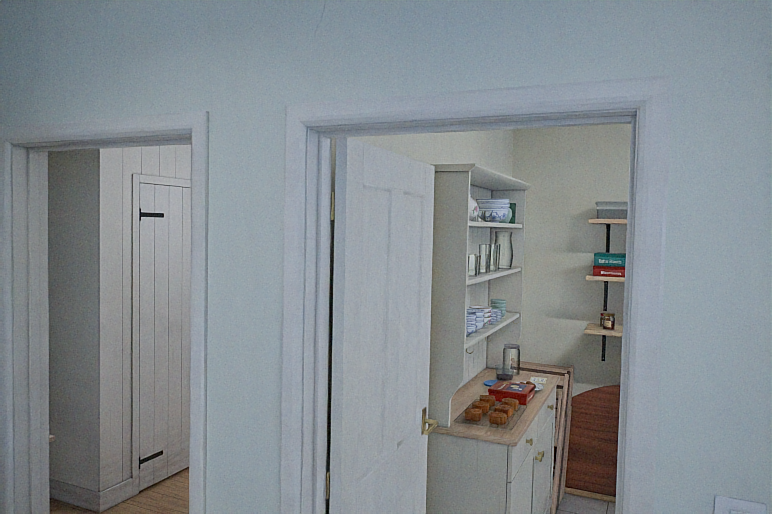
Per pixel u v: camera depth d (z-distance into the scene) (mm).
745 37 1103
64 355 3635
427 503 2628
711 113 1130
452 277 2544
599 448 3929
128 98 1746
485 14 1302
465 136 3170
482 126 1364
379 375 1878
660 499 1190
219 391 1644
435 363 2590
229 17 1586
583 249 4027
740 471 1130
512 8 1277
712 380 1144
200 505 1665
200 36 1629
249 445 1608
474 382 3344
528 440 2729
